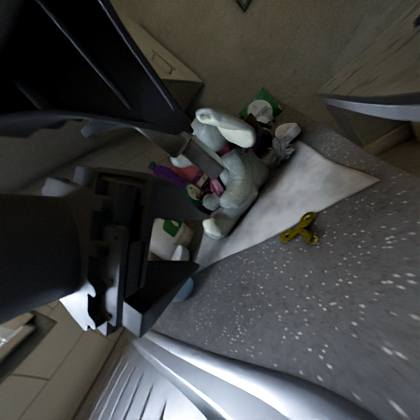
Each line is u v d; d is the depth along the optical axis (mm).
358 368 64
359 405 59
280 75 932
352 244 104
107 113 80
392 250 81
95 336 333
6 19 50
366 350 65
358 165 142
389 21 672
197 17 849
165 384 149
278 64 893
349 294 85
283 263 149
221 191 303
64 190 70
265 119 665
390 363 60
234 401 89
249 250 207
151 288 99
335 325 80
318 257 122
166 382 150
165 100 80
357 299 80
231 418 84
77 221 62
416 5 254
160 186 70
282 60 871
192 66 1061
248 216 270
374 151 986
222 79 1066
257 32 817
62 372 271
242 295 162
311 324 91
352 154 158
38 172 398
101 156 605
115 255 58
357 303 79
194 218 111
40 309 295
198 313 197
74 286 62
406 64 164
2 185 322
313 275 115
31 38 55
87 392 274
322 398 64
